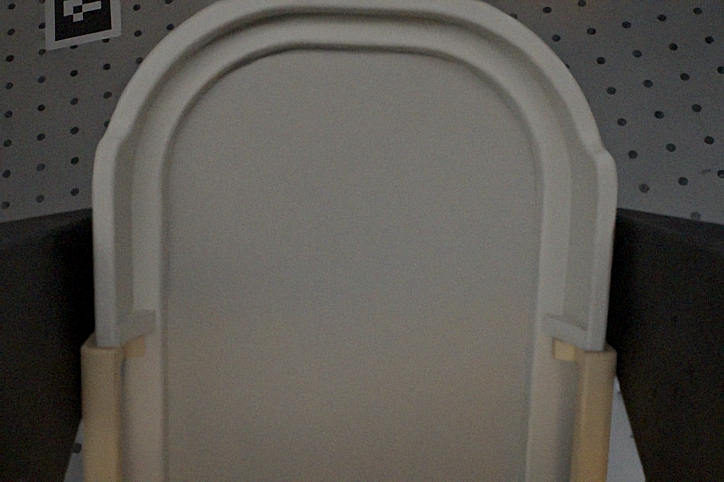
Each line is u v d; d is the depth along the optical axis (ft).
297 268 0.430
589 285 0.398
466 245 0.435
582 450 0.409
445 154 0.426
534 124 0.416
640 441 0.377
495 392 0.450
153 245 0.411
